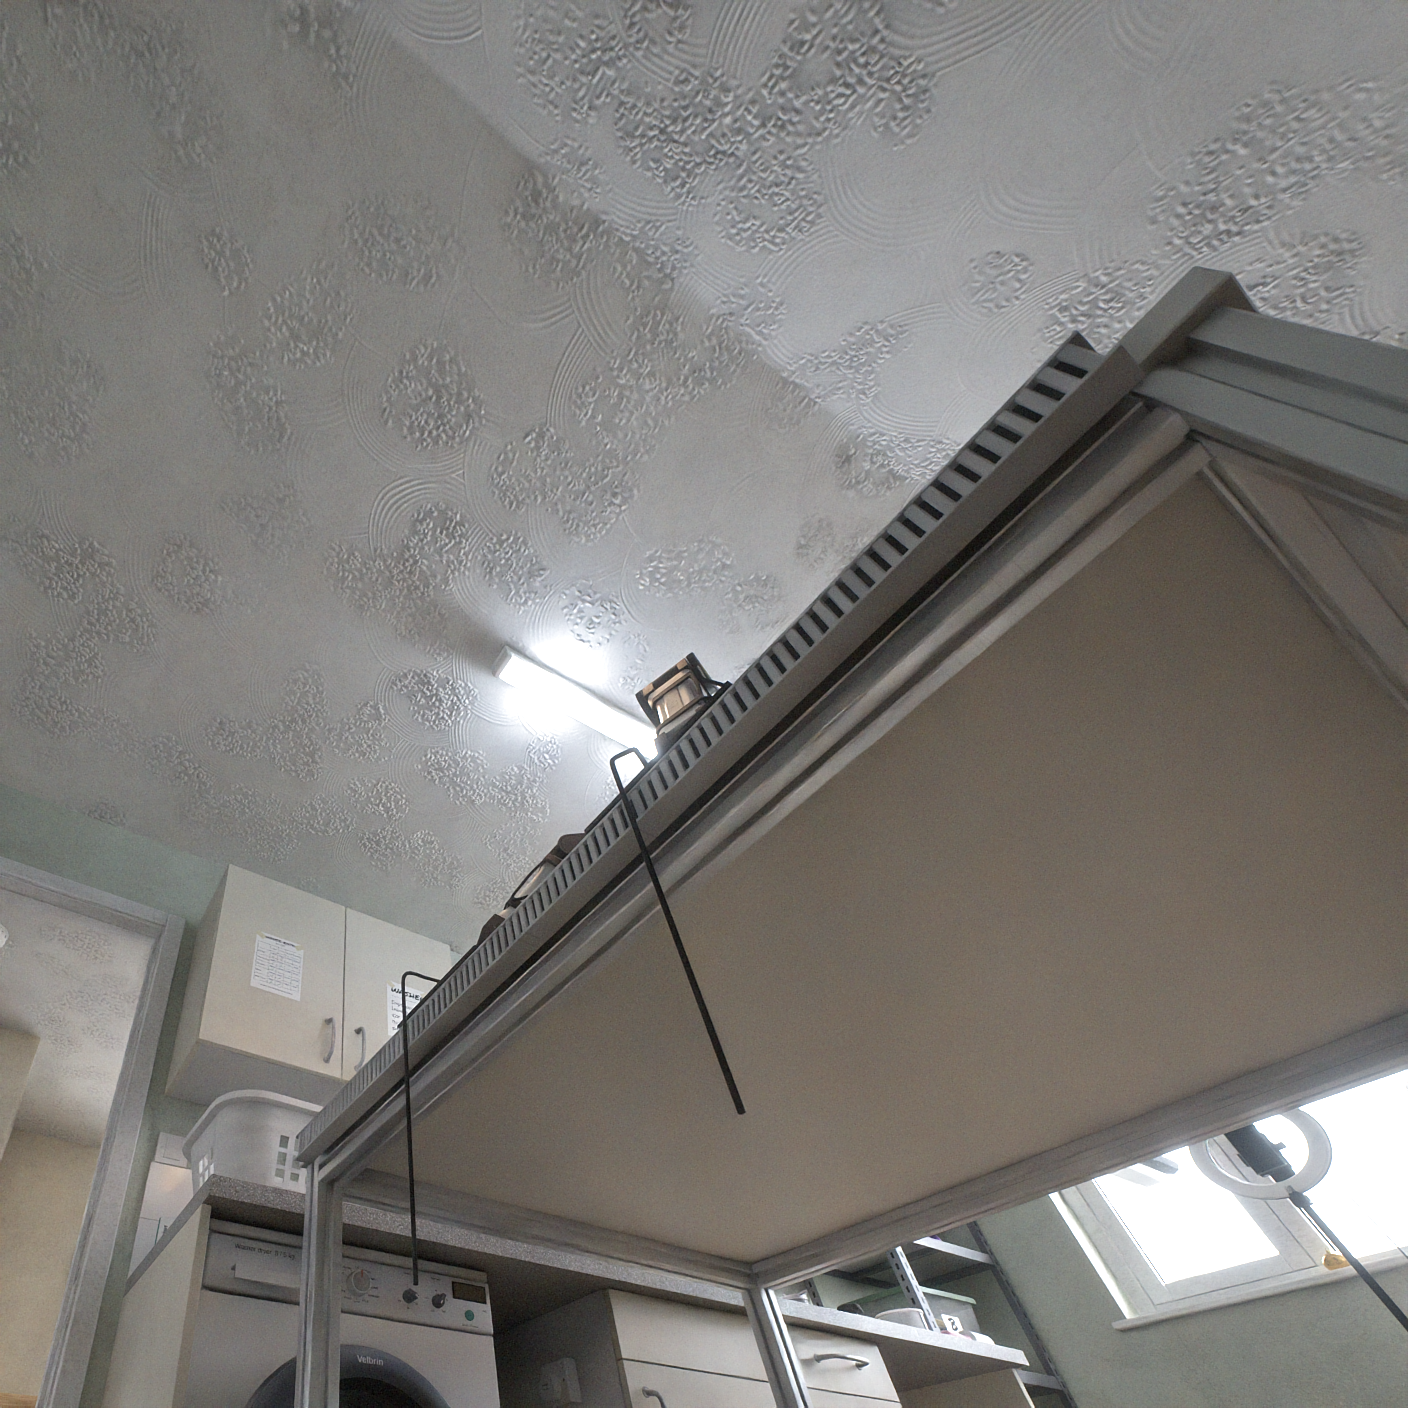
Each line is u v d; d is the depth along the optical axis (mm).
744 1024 962
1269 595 561
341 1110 1106
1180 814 712
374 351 1616
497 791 2470
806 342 1570
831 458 1764
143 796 2486
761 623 2055
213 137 1382
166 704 2237
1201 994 916
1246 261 1234
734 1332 1737
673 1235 1488
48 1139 4229
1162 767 673
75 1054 3618
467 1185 1319
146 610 2029
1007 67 1107
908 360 1542
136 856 2542
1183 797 698
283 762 2387
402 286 1538
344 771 2412
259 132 1379
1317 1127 2062
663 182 1375
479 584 1978
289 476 1791
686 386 1660
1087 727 643
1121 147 1151
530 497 1825
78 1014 3381
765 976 891
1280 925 825
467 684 2186
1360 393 371
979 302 1404
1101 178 1191
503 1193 1343
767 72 1192
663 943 847
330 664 2143
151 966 2359
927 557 526
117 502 1833
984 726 642
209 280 1531
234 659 2132
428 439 1735
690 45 1189
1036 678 610
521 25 1228
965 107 1162
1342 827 724
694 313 1570
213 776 2427
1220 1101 1070
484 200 1445
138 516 1856
